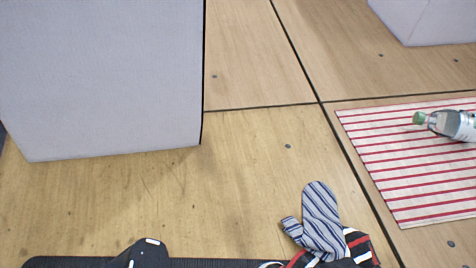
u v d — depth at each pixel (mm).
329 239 617
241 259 597
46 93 576
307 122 824
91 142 680
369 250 614
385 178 732
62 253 585
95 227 617
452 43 1084
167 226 628
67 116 620
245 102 851
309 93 891
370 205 704
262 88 889
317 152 767
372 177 731
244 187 694
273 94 878
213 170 714
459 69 1004
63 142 666
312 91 898
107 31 515
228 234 628
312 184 709
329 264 581
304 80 922
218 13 1097
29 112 598
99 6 486
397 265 618
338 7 1177
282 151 761
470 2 979
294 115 836
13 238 595
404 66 994
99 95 598
